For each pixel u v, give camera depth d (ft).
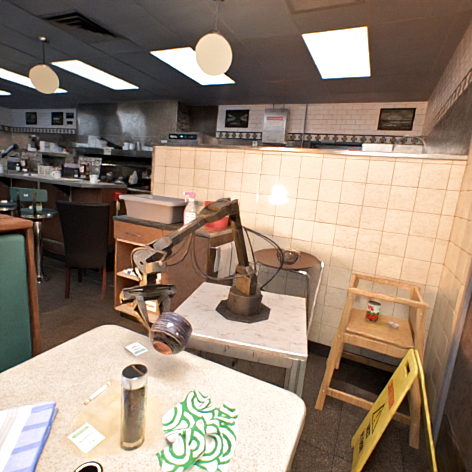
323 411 5.705
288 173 7.391
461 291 4.832
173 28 9.848
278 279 7.843
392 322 5.945
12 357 3.762
